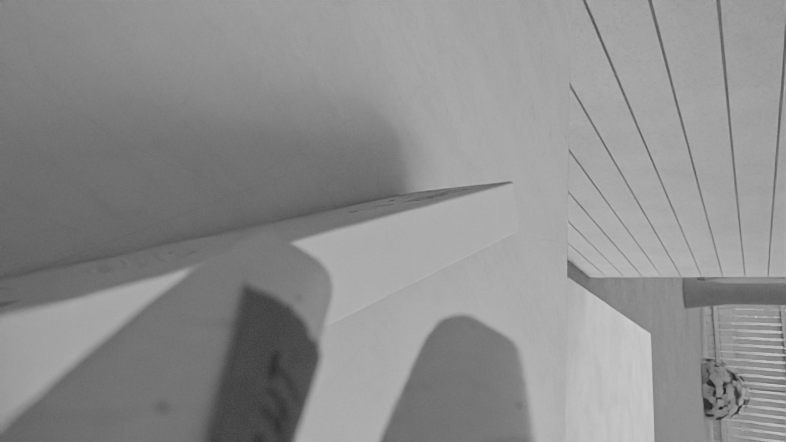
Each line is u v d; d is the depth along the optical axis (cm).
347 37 22.1
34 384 7.0
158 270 9.1
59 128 12.5
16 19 11.9
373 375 22.1
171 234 14.7
